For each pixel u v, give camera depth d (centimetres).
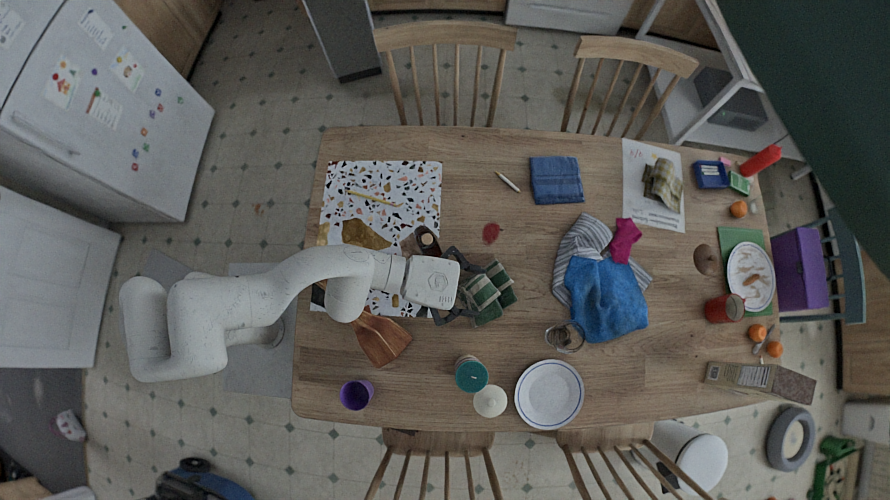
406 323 87.8
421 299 67.5
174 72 146.0
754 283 87.1
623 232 91.2
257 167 182.3
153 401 149.7
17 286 100.5
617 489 138.9
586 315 86.3
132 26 109.2
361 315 81.0
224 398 151.6
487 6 193.8
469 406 82.6
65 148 89.0
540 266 90.9
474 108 122.1
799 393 55.8
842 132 10.5
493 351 85.9
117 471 137.2
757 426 142.0
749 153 183.0
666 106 164.0
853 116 9.9
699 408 80.1
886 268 11.0
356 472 143.8
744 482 134.0
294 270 50.1
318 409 82.4
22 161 83.6
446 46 201.0
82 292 144.8
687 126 146.1
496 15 208.3
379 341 78.9
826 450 127.0
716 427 143.8
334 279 55.6
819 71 10.7
